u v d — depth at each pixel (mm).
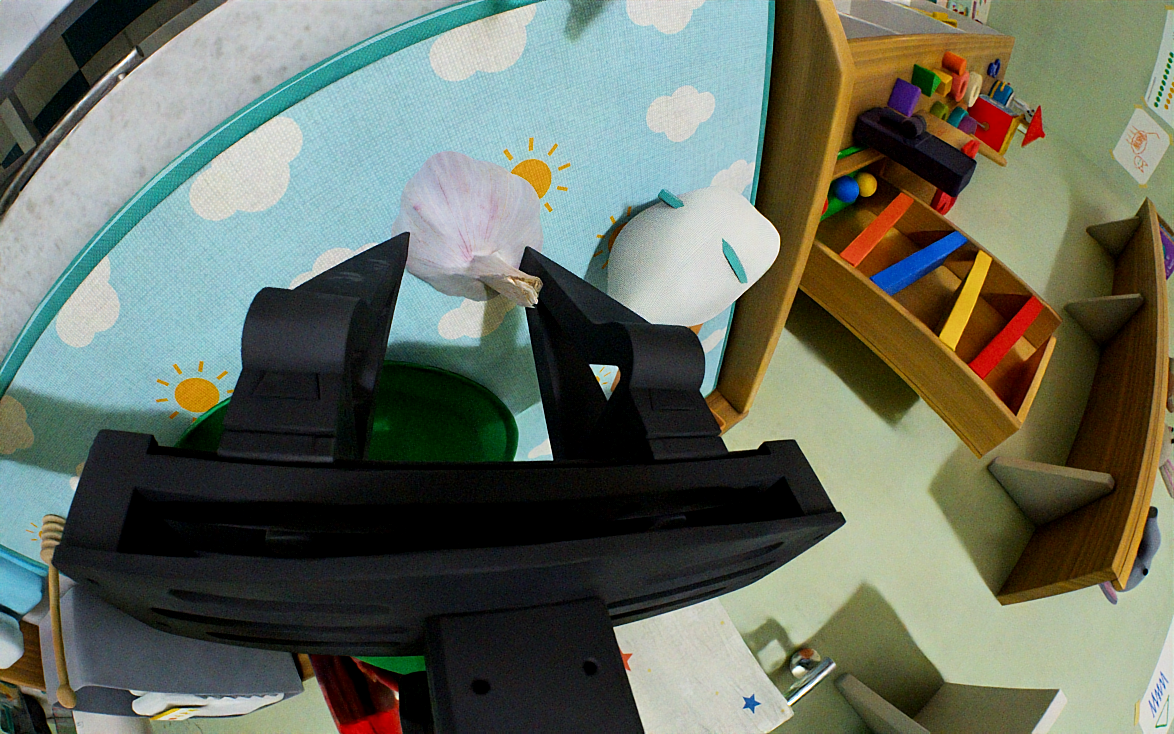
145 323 109
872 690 320
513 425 281
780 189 256
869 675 331
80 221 86
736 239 177
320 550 66
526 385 280
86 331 91
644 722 305
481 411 261
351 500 53
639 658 336
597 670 52
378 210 145
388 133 127
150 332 112
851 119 449
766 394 546
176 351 125
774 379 556
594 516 73
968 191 723
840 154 478
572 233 210
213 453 51
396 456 191
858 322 440
